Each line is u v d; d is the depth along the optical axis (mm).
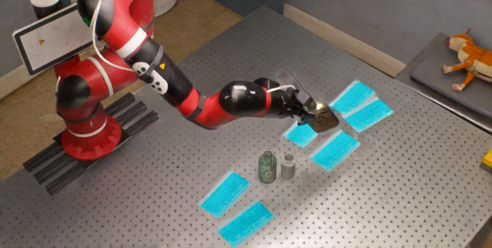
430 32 3155
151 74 1502
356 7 3412
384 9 3278
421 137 2109
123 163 2057
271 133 2134
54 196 1971
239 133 2136
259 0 3687
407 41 3301
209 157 2067
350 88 2273
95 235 1871
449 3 2967
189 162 2054
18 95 3478
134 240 1857
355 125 2149
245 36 2486
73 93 1761
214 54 2415
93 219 1910
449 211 1905
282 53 2411
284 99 1620
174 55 3682
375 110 2195
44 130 3297
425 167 2022
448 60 2828
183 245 1842
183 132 2144
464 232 1854
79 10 1434
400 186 1972
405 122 2156
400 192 1956
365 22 3433
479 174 1998
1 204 1954
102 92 1788
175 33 3819
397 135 2117
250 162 2049
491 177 1989
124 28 1452
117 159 2071
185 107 1562
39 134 3278
